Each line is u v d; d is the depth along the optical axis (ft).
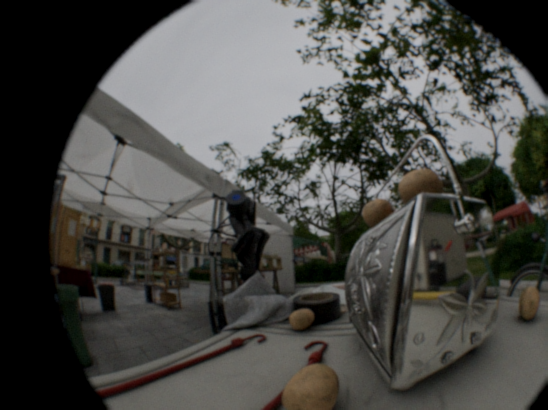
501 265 5.010
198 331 4.497
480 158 28.834
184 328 4.373
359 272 0.532
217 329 4.620
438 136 9.240
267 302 1.010
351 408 0.229
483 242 0.273
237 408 0.201
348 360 0.487
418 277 0.257
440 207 0.285
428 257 0.265
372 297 0.368
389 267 0.307
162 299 6.342
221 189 5.890
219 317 4.644
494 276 0.254
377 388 0.292
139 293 7.615
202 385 0.247
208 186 5.015
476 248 0.269
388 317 0.269
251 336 0.700
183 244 31.237
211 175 5.118
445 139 9.131
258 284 1.180
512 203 24.926
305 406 0.186
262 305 0.968
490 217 0.289
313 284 19.272
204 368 0.343
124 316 2.659
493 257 0.265
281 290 14.873
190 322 5.220
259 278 1.195
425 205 0.285
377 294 0.339
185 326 4.605
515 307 0.274
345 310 1.183
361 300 0.459
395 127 11.705
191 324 5.018
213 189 5.300
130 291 7.126
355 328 0.619
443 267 0.261
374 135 17.366
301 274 22.226
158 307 5.920
